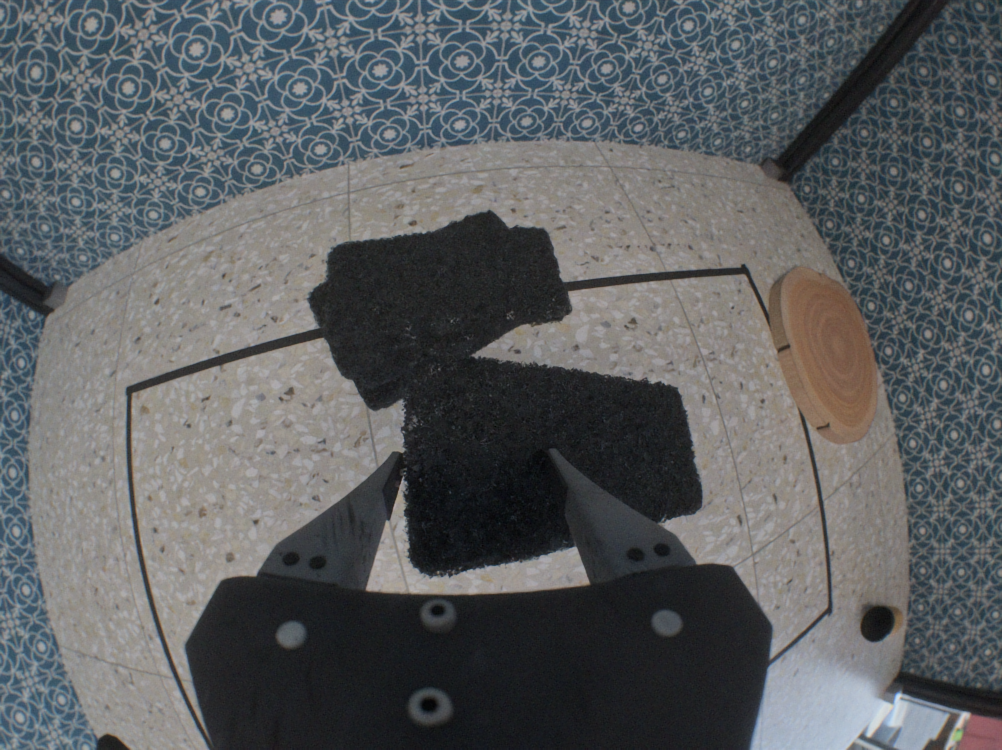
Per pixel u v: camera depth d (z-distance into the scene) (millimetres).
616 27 261
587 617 52
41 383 251
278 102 266
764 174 524
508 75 324
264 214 365
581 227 402
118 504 245
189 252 340
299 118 299
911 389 355
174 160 259
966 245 185
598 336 363
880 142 276
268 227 360
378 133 365
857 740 574
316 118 310
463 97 345
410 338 262
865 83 226
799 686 263
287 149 335
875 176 319
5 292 168
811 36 206
